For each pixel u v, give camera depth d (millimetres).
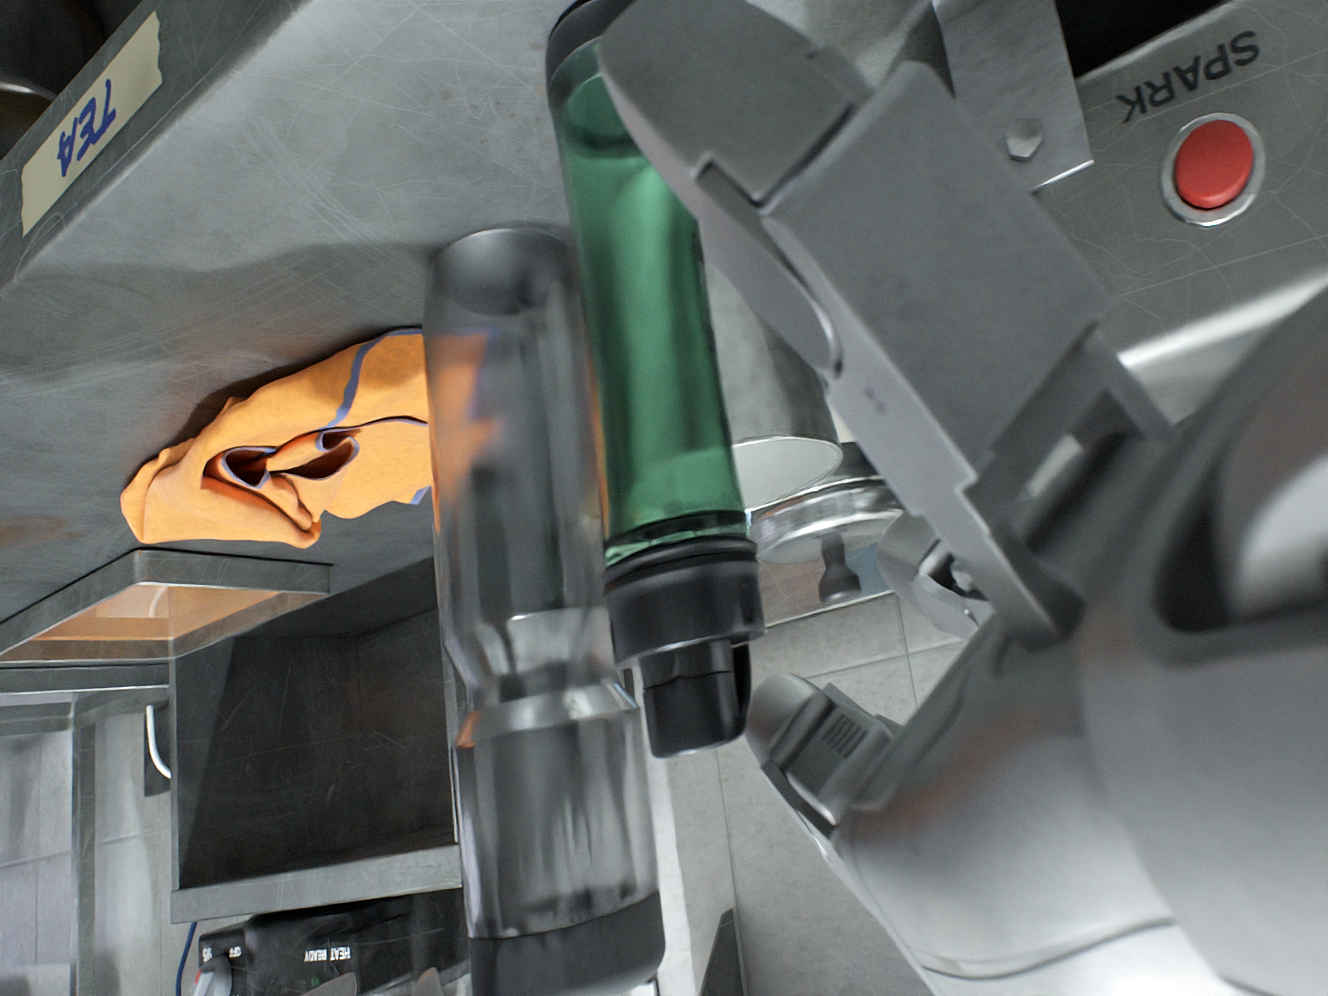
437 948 726
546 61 239
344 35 225
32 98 1083
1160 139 227
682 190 119
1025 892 95
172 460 432
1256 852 55
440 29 229
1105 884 86
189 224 281
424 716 949
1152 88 229
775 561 461
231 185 268
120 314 320
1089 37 284
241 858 842
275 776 892
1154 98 229
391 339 375
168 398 387
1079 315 97
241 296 325
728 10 121
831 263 97
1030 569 100
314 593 679
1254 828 55
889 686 709
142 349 346
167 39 249
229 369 374
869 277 97
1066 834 88
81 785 1288
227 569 616
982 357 96
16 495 452
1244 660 53
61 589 620
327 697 967
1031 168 241
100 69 270
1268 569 52
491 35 235
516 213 311
